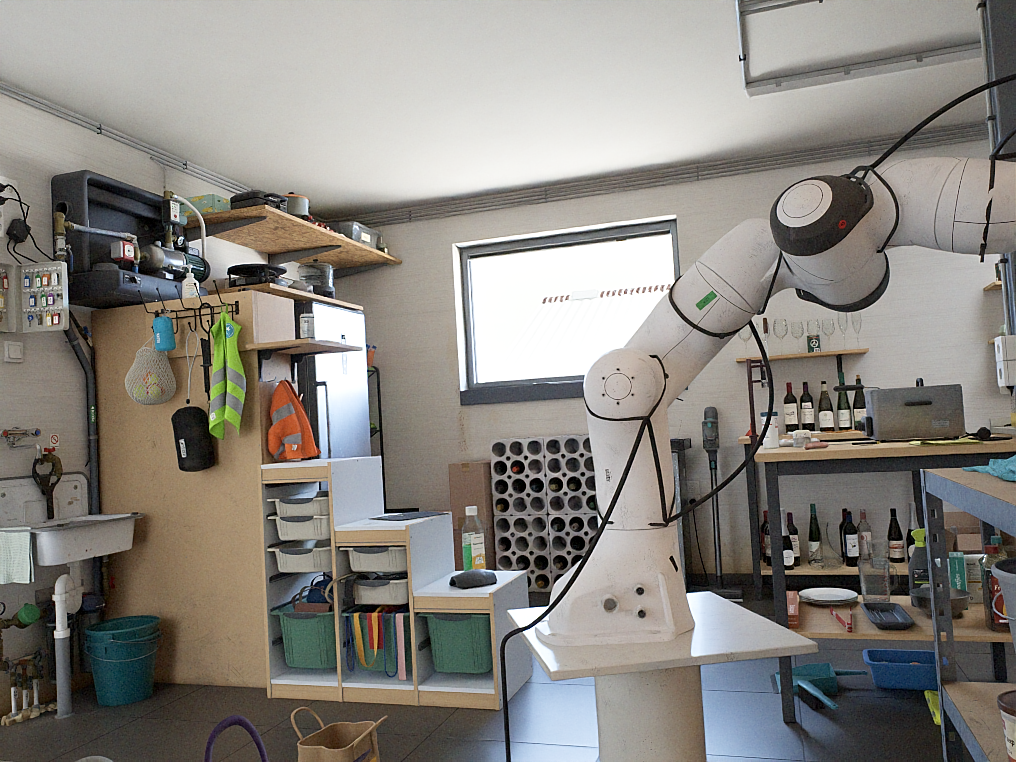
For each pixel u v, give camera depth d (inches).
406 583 125.50
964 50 142.10
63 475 140.58
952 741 65.43
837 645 141.12
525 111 160.91
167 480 142.98
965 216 36.56
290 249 200.22
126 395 146.16
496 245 222.94
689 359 45.20
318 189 203.59
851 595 121.65
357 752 78.84
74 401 144.66
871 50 142.41
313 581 136.24
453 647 122.45
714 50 138.84
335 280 231.24
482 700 119.56
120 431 146.37
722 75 149.27
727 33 132.92
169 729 118.62
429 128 166.96
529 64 140.08
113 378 147.14
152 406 144.36
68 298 141.42
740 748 100.12
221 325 135.59
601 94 154.72
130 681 131.51
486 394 215.66
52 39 122.22
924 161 38.64
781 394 193.75
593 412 42.58
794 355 185.55
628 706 42.87
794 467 108.05
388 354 225.58
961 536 169.07
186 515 141.57
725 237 44.07
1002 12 110.28
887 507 186.11
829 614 115.57
